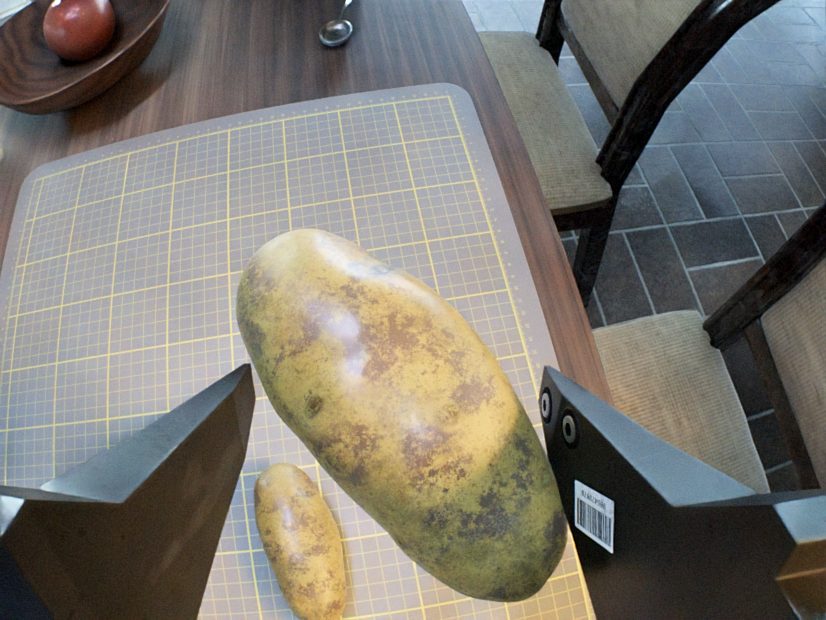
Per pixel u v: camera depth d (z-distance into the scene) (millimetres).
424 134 460
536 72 899
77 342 378
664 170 1411
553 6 858
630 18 663
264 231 418
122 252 413
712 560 60
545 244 416
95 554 62
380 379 108
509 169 448
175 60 522
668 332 690
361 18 542
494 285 397
